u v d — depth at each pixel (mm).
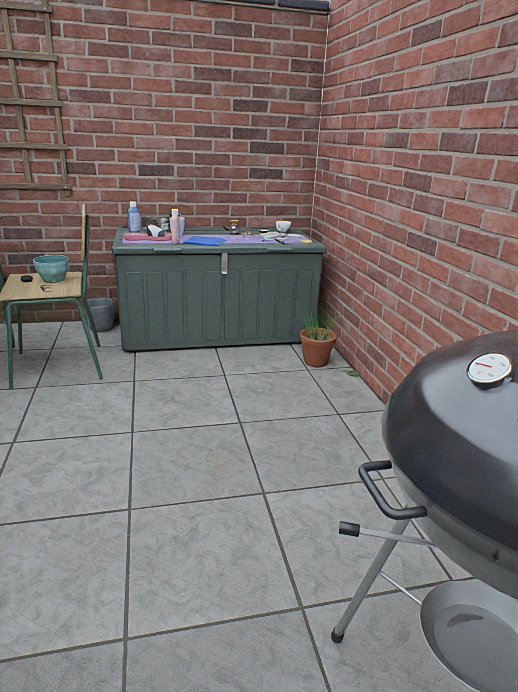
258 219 3110
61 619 1229
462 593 973
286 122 2913
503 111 1446
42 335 2881
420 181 1903
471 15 1564
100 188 2832
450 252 1737
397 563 1439
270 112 2868
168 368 2551
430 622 916
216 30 2639
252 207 3070
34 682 1086
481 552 580
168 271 2553
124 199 2882
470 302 1641
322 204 2978
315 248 2670
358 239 2500
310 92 2872
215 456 1874
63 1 2443
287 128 2928
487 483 554
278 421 2123
